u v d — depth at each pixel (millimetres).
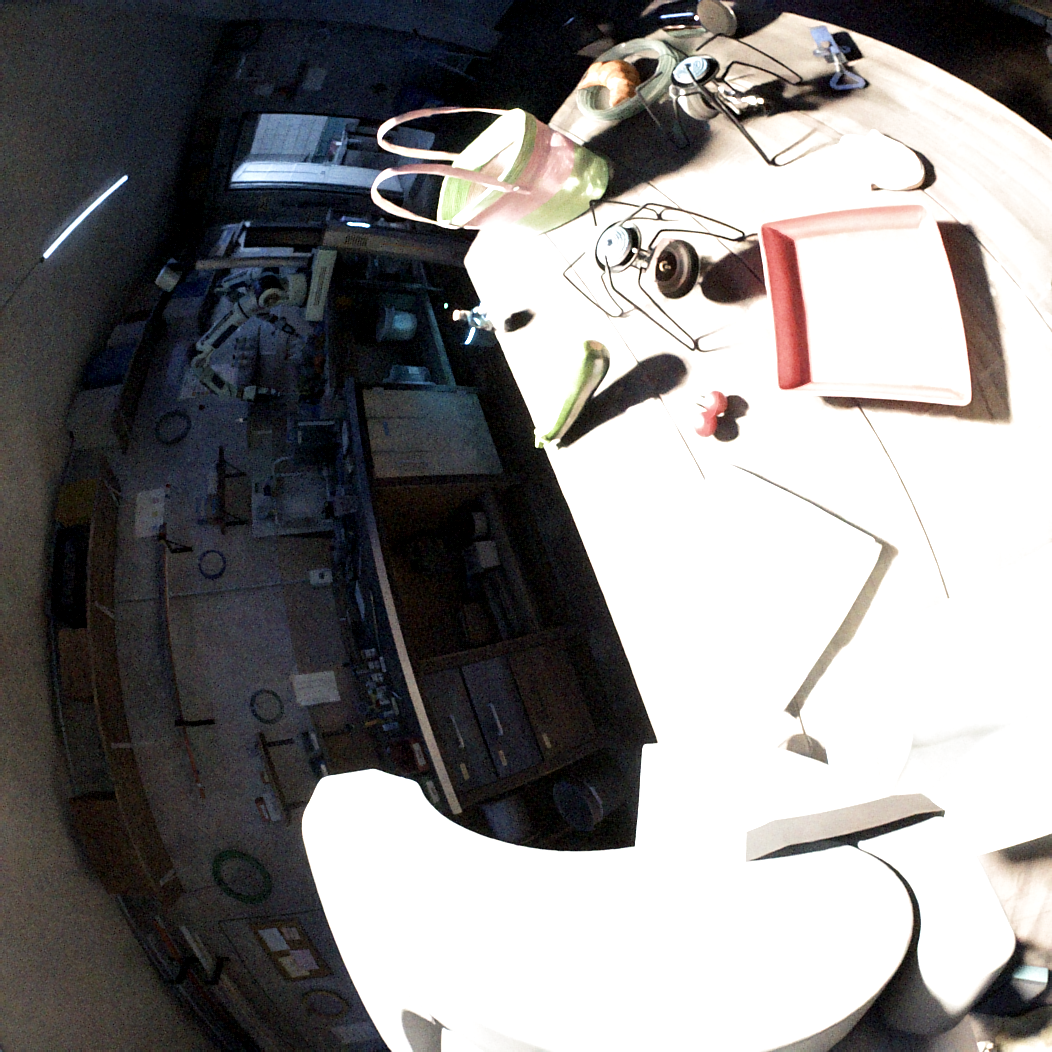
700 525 409
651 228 414
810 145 214
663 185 380
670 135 343
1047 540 131
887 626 265
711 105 249
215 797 1188
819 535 305
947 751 177
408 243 1458
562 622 1915
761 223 275
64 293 848
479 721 1378
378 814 58
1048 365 106
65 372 1114
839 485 300
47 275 622
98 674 952
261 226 1091
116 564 1350
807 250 265
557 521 1877
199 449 1838
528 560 2093
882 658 208
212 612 1575
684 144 333
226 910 884
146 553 1475
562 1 1055
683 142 333
